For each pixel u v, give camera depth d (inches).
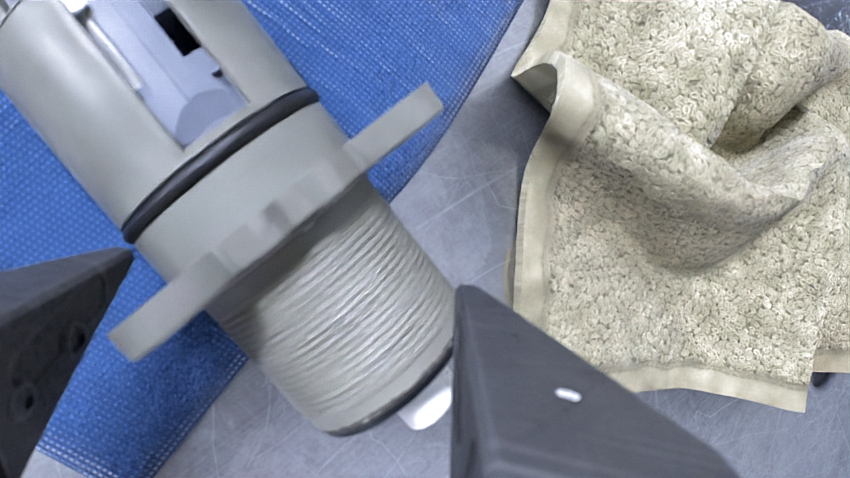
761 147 7.66
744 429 8.95
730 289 7.77
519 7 6.83
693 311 7.93
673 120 6.55
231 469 5.44
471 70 6.54
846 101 7.85
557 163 6.54
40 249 4.67
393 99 6.11
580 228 7.08
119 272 3.82
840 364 8.74
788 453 9.55
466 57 6.51
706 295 7.87
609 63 6.87
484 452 2.13
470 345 3.07
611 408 2.51
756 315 7.69
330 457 5.89
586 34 6.92
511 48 6.85
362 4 5.95
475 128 6.63
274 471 5.63
